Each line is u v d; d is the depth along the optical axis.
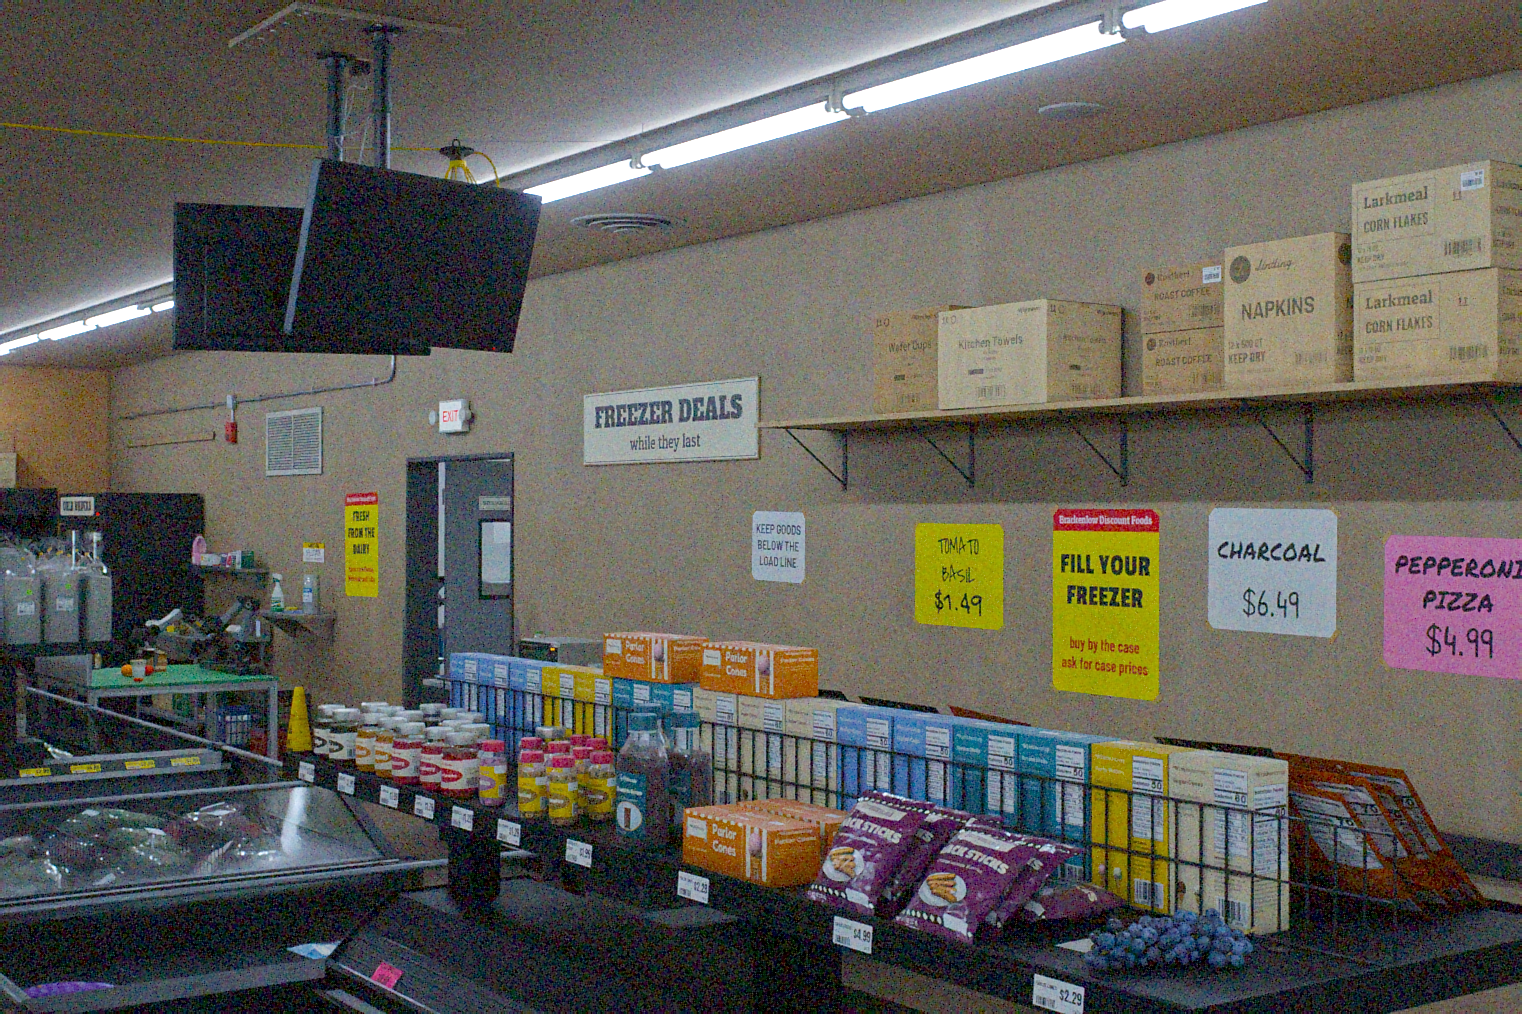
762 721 3.093
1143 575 7.093
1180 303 6.569
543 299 10.951
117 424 17.792
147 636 11.264
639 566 10.065
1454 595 6.000
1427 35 5.418
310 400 13.865
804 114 6.087
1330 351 5.957
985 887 2.228
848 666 8.573
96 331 14.320
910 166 7.472
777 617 9.028
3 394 17.429
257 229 5.754
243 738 13.867
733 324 9.345
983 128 6.734
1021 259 7.648
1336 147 6.381
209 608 15.656
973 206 7.888
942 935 2.228
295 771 3.851
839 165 7.453
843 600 8.606
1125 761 2.428
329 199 4.927
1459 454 5.988
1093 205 7.317
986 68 5.403
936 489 8.075
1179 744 2.636
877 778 2.846
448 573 12.612
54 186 7.968
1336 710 6.372
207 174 7.679
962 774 2.679
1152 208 7.065
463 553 12.674
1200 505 6.867
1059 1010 2.032
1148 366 6.691
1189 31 5.379
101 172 7.638
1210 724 6.824
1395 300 5.761
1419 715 6.105
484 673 3.914
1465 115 5.976
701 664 3.232
